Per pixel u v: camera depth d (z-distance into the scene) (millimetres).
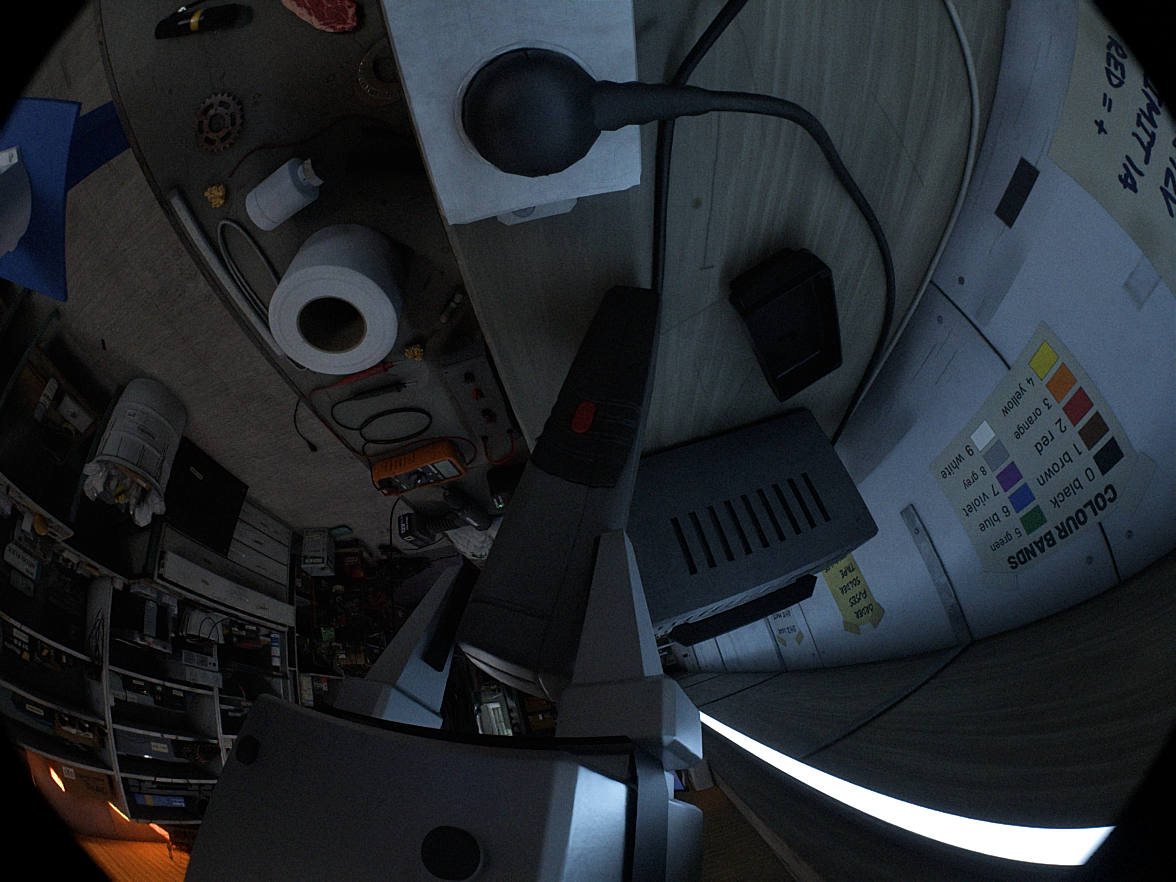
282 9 149
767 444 348
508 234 169
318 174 306
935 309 262
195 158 225
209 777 876
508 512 102
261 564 1877
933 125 138
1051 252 126
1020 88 81
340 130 290
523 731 5085
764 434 354
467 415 653
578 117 81
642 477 342
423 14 60
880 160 163
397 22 59
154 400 1058
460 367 565
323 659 2698
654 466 347
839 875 68
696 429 355
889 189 180
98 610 745
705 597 279
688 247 198
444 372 564
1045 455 169
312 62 216
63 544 588
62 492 777
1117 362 91
